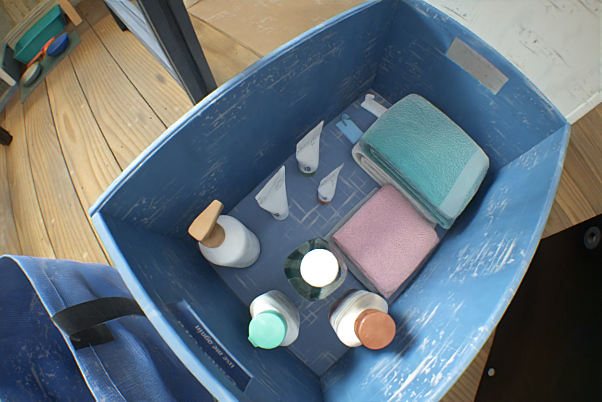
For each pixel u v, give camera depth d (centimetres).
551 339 24.4
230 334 27.3
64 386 20.1
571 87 23.1
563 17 17.3
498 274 21.6
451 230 45.5
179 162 27.2
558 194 50.1
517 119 32.4
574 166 52.9
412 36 37.9
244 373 34.4
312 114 45.1
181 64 28.1
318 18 67.0
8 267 15.9
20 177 53.0
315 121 48.5
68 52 70.5
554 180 21.9
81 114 58.7
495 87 36.0
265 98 31.0
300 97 37.3
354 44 36.2
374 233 43.0
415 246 42.2
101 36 71.5
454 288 28.1
